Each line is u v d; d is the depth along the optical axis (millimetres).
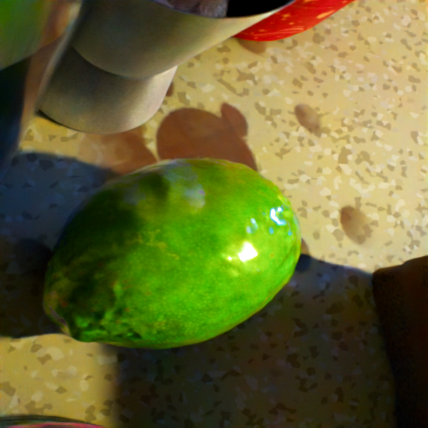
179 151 205
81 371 182
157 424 185
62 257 155
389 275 206
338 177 222
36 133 193
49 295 155
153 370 188
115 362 185
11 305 180
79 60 169
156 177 159
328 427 200
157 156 203
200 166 163
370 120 231
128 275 148
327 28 235
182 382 190
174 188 155
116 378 184
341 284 213
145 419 184
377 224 222
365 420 204
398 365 204
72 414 179
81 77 174
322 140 223
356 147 227
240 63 220
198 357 193
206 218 151
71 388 180
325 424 200
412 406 198
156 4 123
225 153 211
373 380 208
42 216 188
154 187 156
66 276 152
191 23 129
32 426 137
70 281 152
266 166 214
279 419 196
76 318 152
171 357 190
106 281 149
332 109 227
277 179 214
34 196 189
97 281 150
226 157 211
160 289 148
